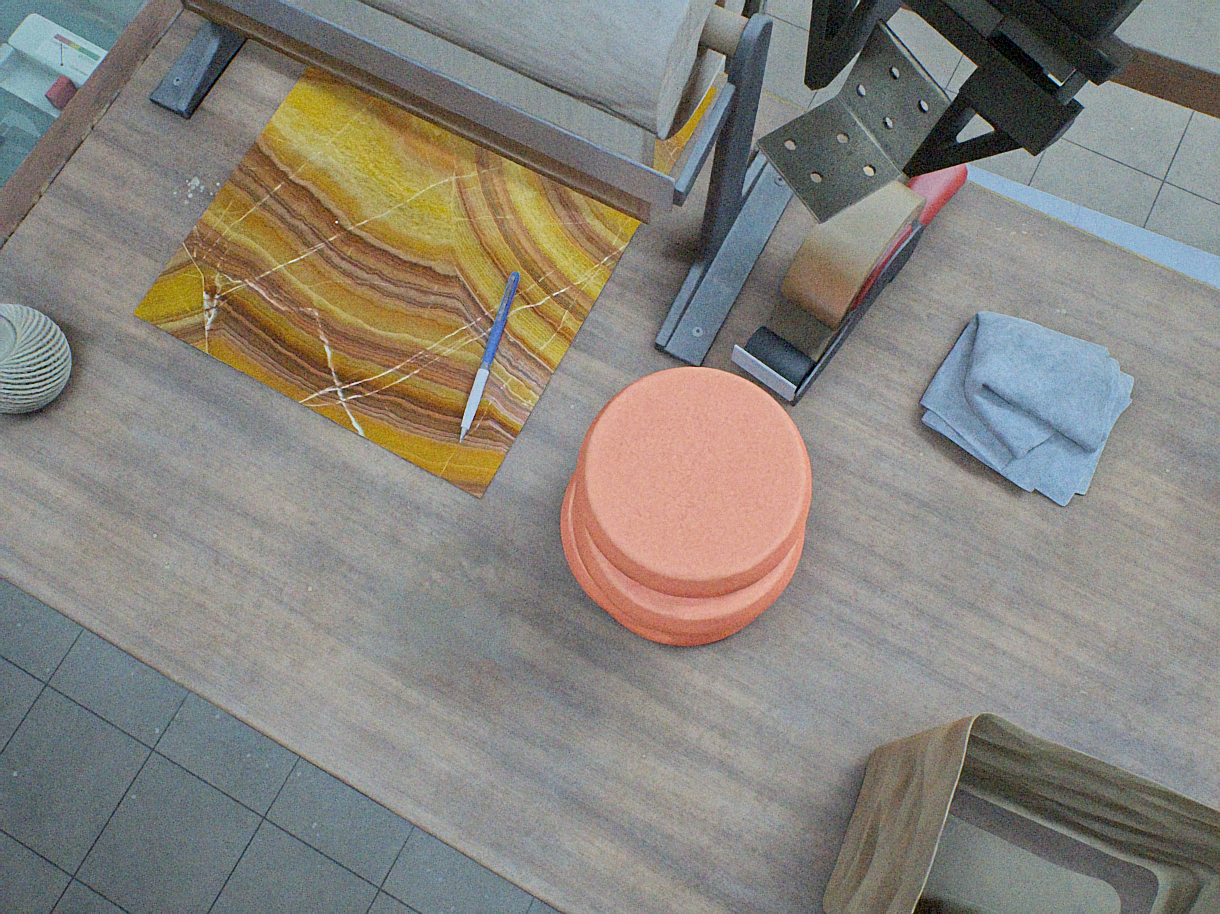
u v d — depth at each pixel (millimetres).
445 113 803
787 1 2106
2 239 943
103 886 1650
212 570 849
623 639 823
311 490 866
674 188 692
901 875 593
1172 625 815
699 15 653
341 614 835
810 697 807
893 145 424
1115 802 636
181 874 1652
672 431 721
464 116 746
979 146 376
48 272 932
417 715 811
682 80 686
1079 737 793
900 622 822
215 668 825
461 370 892
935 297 902
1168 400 869
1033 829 774
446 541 850
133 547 856
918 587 829
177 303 918
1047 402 833
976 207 926
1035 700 801
